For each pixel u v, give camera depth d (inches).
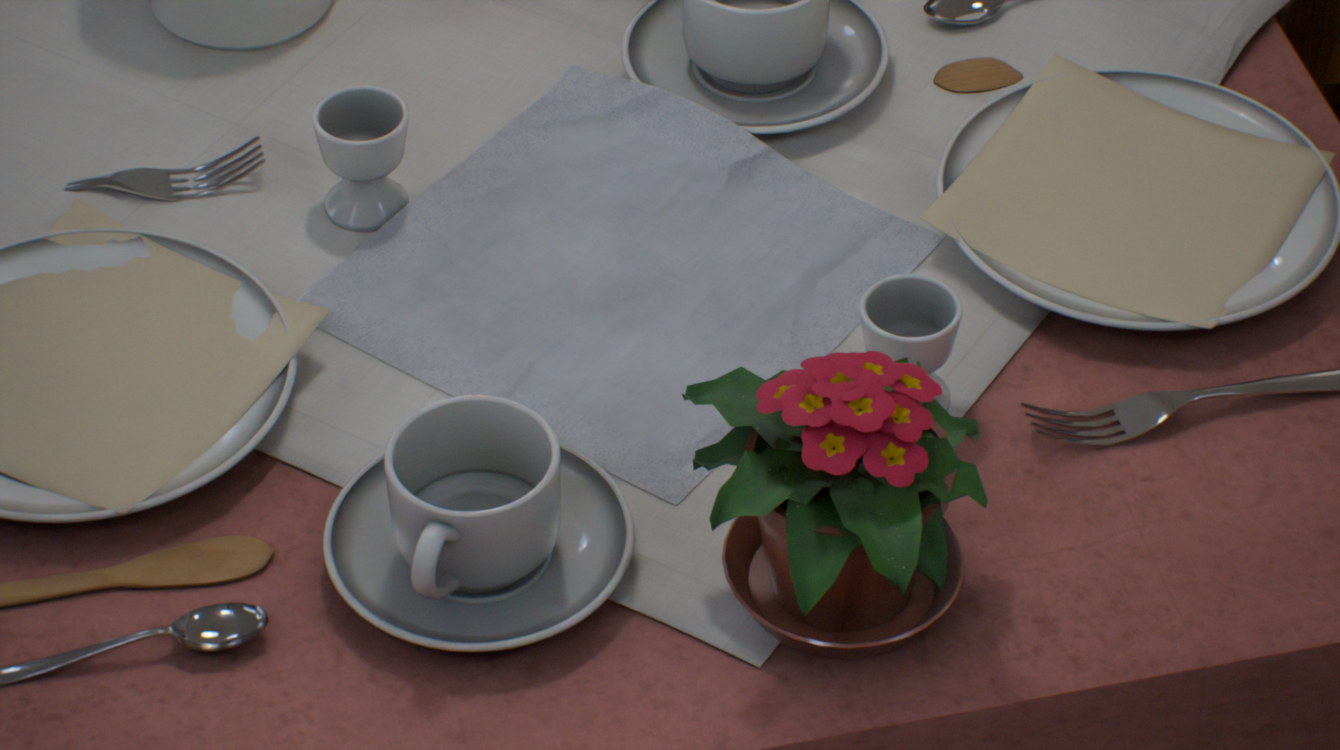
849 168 75.05
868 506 62.61
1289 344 71.07
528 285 72.17
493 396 65.59
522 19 78.88
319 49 78.04
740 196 74.23
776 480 63.30
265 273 72.48
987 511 67.53
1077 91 75.81
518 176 74.75
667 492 67.72
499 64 77.67
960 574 65.23
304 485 67.99
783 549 63.77
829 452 62.30
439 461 66.30
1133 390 70.05
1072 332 71.31
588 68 77.57
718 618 65.34
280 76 77.32
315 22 78.42
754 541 66.43
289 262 72.74
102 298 71.24
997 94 76.88
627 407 69.49
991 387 70.10
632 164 74.95
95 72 77.37
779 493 62.86
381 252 72.85
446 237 73.26
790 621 65.12
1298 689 65.55
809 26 75.20
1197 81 75.94
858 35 77.60
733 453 64.51
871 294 68.51
